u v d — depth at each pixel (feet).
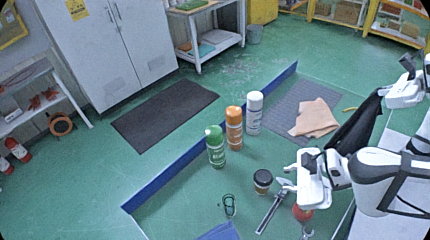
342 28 11.680
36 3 4.634
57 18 5.221
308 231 2.068
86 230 4.867
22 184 6.004
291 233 2.078
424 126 2.581
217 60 10.165
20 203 5.498
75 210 5.278
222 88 8.484
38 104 6.144
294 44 10.607
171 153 6.371
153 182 2.444
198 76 9.313
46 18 5.011
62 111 7.831
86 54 6.299
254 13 11.236
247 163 2.746
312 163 1.803
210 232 2.172
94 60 6.577
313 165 1.795
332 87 3.681
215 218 2.282
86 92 6.863
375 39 10.455
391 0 8.913
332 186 1.763
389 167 1.235
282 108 3.410
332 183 1.742
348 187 1.729
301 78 3.947
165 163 6.129
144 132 7.110
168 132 6.995
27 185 5.965
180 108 7.823
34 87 6.688
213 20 11.136
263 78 8.687
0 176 6.295
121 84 7.714
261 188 2.228
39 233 4.824
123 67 7.459
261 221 2.206
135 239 4.654
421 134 2.595
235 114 2.433
